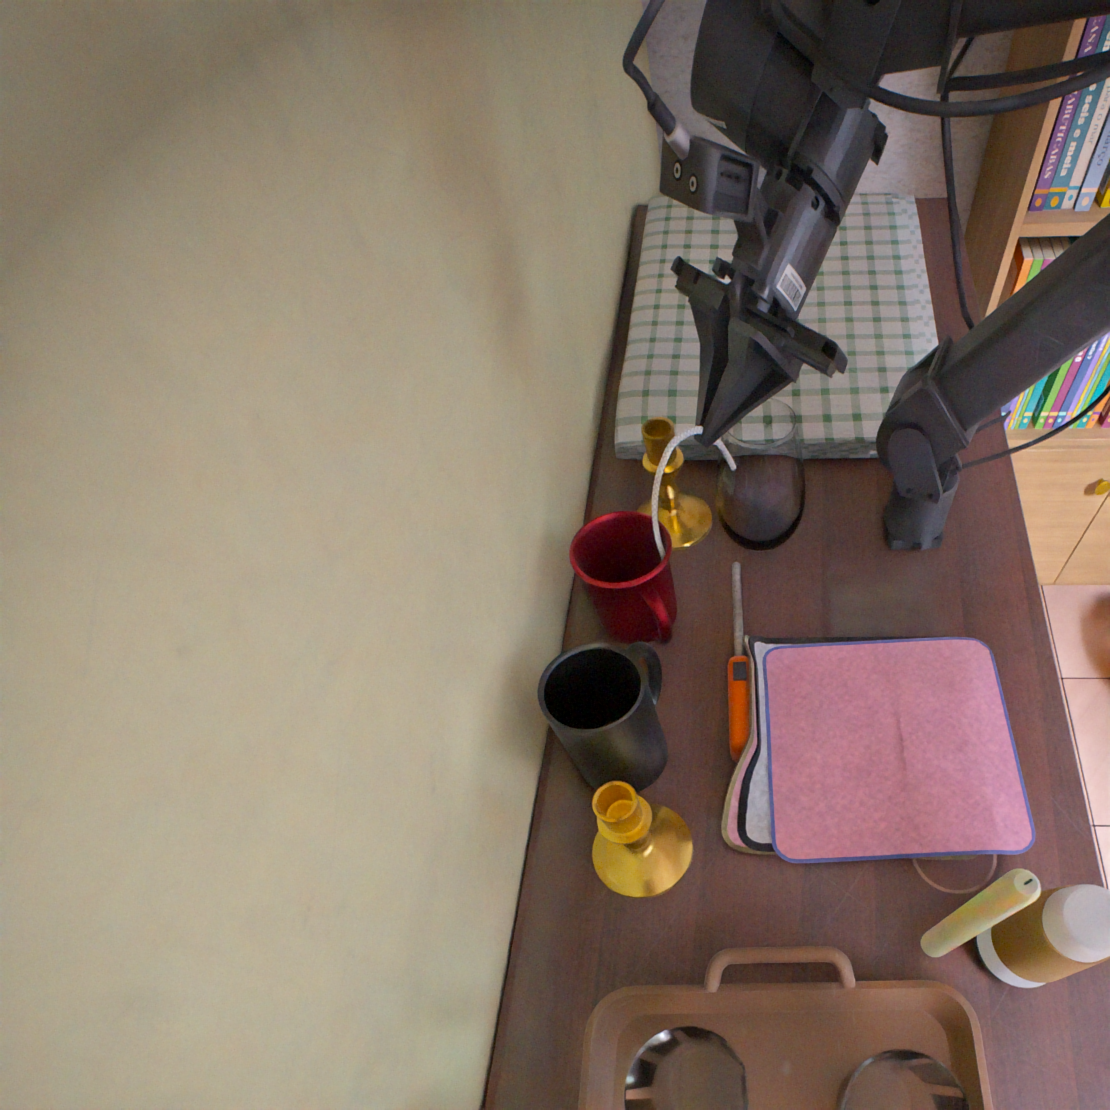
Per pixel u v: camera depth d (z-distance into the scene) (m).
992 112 0.280
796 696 0.507
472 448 0.380
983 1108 0.369
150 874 0.183
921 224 0.792
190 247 0.194
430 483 0.333
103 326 0.169
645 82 0.283
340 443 0.263
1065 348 0.391
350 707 0.271
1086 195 0.870
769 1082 0.394
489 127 0.399
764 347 0.390
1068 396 1.133
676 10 0.867
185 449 0.193
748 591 0.559
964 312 0.418
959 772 0.475
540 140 0.487
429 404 0.331
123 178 0.174
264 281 0.223
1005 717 0.498
